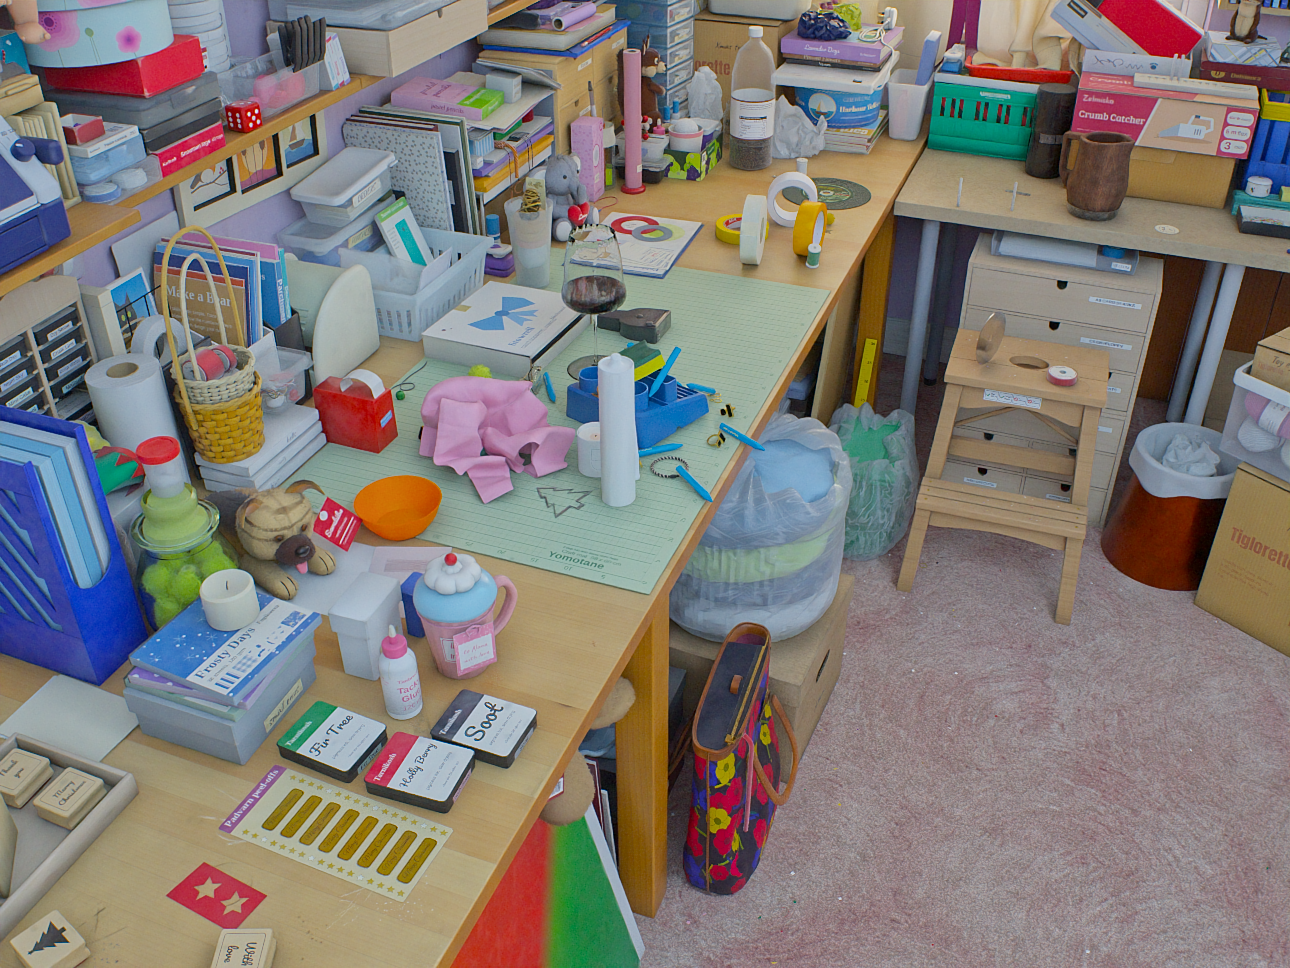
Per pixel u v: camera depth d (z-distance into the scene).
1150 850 2.145
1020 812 2.223
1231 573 2.603
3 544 1.356
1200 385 2.799
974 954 1.975
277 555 1.544
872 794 2.263
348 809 1.282
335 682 1.445
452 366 2.087
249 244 1.862
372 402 1.812
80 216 1.433
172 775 1.321
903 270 3.557
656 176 2.799
